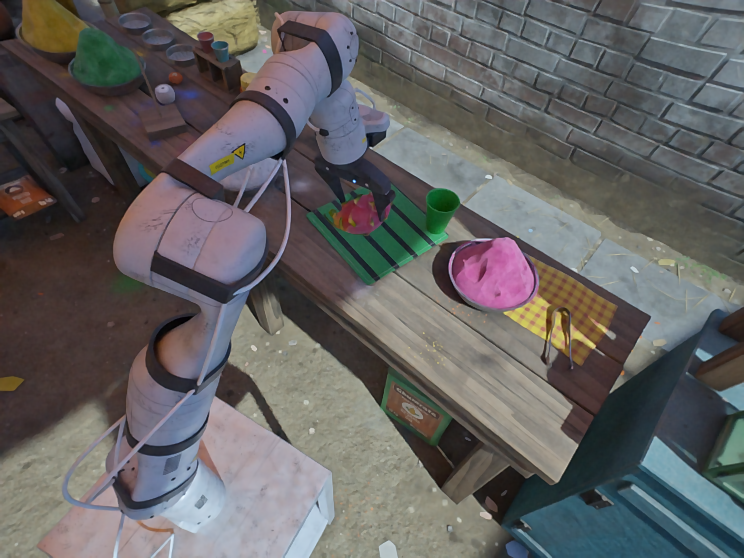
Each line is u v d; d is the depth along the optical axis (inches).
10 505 57.36
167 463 21.62
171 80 58.19
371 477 60.09
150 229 13.77
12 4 81.05
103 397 64.57
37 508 57.07
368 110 27.68
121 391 65.15
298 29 20.14
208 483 30.27
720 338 35.30
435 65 96.23
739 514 28.55
